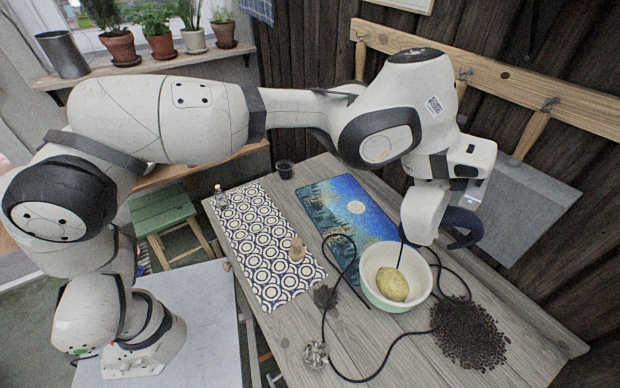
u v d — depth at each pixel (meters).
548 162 0.520
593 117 0.429
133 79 0.305
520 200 0.529
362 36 0.740
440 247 0.822
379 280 0.691
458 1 0.553
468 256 0.744
